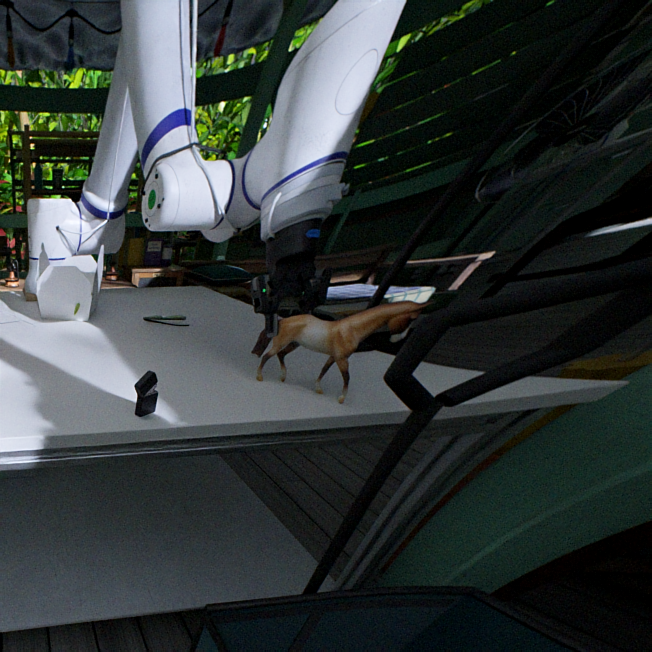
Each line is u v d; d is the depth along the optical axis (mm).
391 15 628
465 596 744
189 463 1579
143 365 866
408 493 844
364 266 3818
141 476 1504
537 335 3384
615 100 3305
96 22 3922
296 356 912
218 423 636
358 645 830
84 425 633
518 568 869
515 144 3382
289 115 656
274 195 673
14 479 1488
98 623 1242
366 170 3481
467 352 3274
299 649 812
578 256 5164
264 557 1158
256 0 4190
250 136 3139
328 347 674
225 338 1034
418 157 3525
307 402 701
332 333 664
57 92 4467
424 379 775
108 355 925
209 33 4280
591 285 464
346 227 3685
